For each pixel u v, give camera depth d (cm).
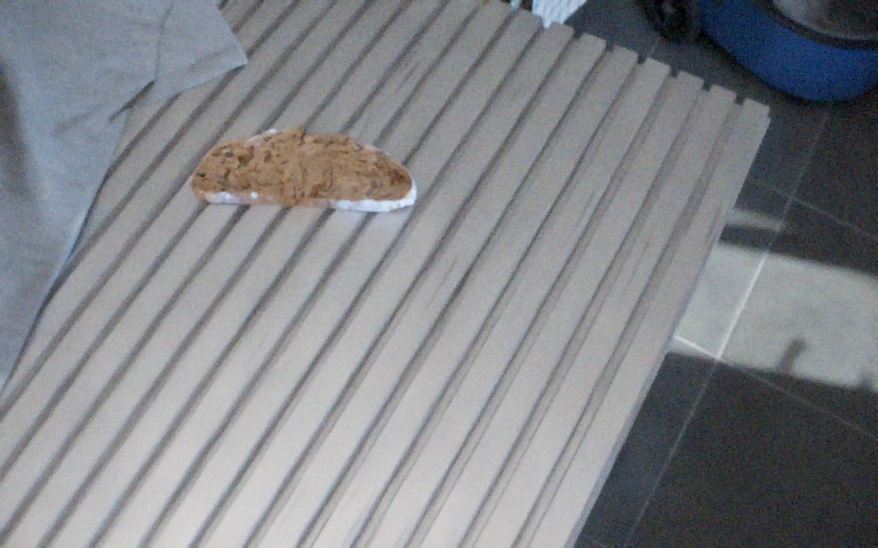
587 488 61.1
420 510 60.7
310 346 66.7
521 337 66.8
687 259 69.6
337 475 62.0
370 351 67.3
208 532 61.3
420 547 59.5
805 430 152.6
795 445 151.3
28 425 64.0
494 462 62.2
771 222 173.2
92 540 60.0
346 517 60.5
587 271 69.3
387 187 71.7
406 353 66.3
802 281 166.8
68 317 68.4
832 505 145.9
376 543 59.6
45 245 70.5
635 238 70.8
